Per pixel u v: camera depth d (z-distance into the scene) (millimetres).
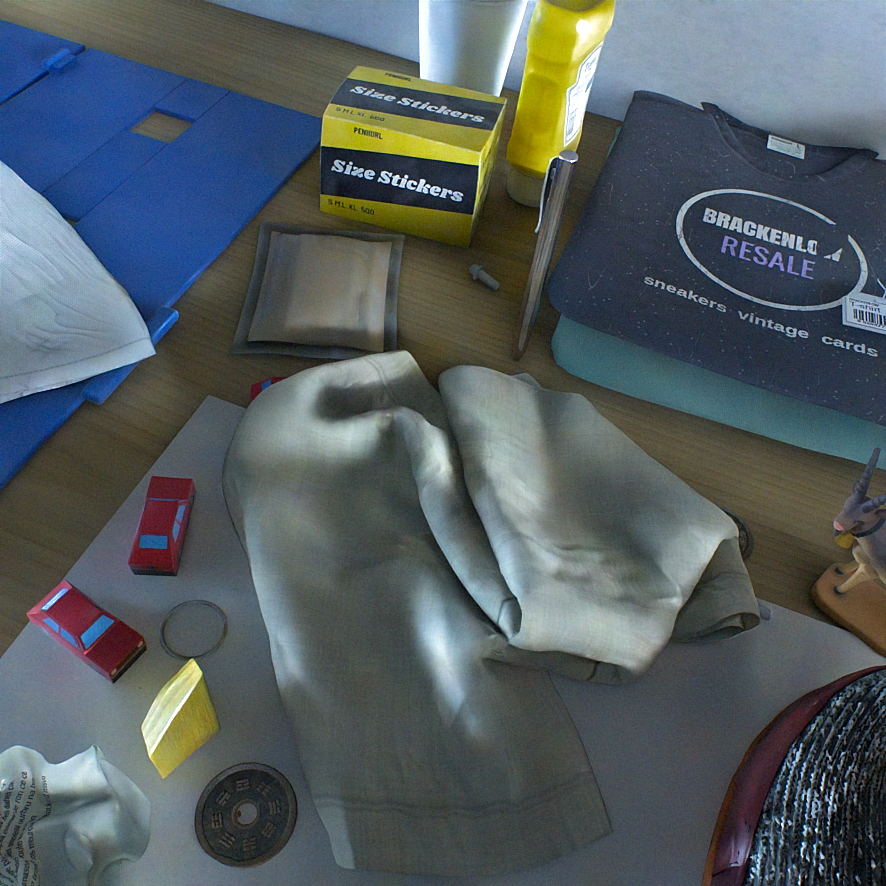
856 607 411
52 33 705
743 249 535
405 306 531
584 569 388
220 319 506
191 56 706
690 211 559
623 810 342
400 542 406
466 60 616
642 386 482
